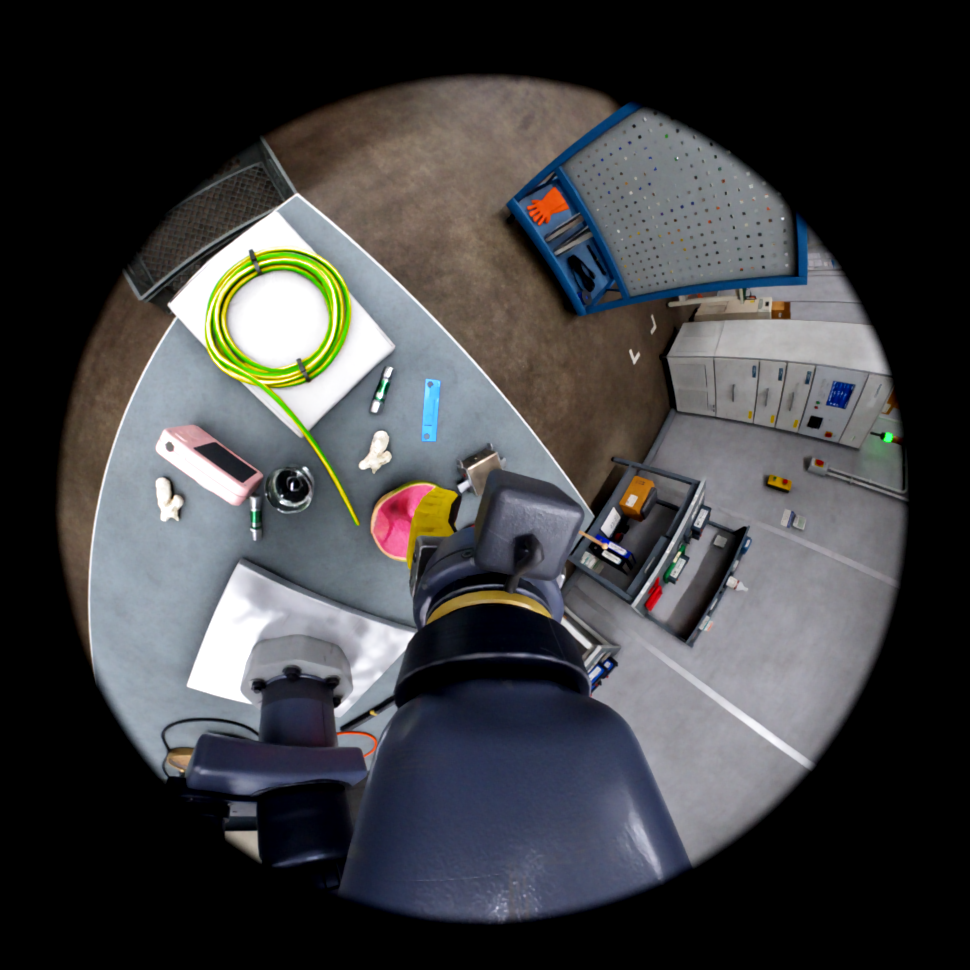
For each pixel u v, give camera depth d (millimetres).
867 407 539
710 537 1482
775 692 695
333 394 200
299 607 250
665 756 911
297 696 201
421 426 277
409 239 679
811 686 551
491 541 52
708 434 1828
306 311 158
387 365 232
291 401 182
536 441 375
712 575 1352
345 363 195
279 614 237
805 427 1064
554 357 1243
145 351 351
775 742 533
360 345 196
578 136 657
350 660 316
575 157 387
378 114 322
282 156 288
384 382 227
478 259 841
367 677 346
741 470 1482
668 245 510
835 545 754
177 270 261
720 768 655
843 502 774
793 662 701
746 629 1017
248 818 448
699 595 1356
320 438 223
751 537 1246
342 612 284
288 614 244
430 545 82
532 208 714
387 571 319
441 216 682
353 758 170
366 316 187
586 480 1775
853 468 750
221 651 201
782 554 1031
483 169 629
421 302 819
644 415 1962
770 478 1237
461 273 838
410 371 247
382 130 376
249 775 89
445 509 124
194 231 279
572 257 896
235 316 126
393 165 487
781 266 291
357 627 304
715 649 1100
